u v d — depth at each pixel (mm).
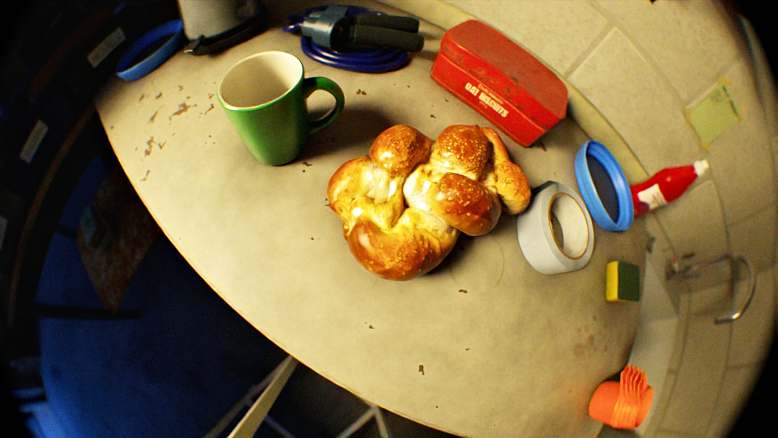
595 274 265
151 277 870
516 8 293
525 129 282
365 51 314
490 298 231
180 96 253
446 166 206
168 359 750
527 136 290
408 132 201
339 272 218
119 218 730
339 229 231
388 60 317
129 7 255
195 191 217
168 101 248
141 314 786
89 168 924
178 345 795
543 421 183
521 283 242
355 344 198
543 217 223
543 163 311
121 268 664
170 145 228
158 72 264
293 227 224
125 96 238
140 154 215
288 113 178
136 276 844
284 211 228
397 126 209
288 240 219
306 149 254
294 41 317
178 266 930
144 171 210
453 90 313
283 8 357
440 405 186
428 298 222
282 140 203
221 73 276
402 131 201
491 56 255
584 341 228
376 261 177
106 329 664
